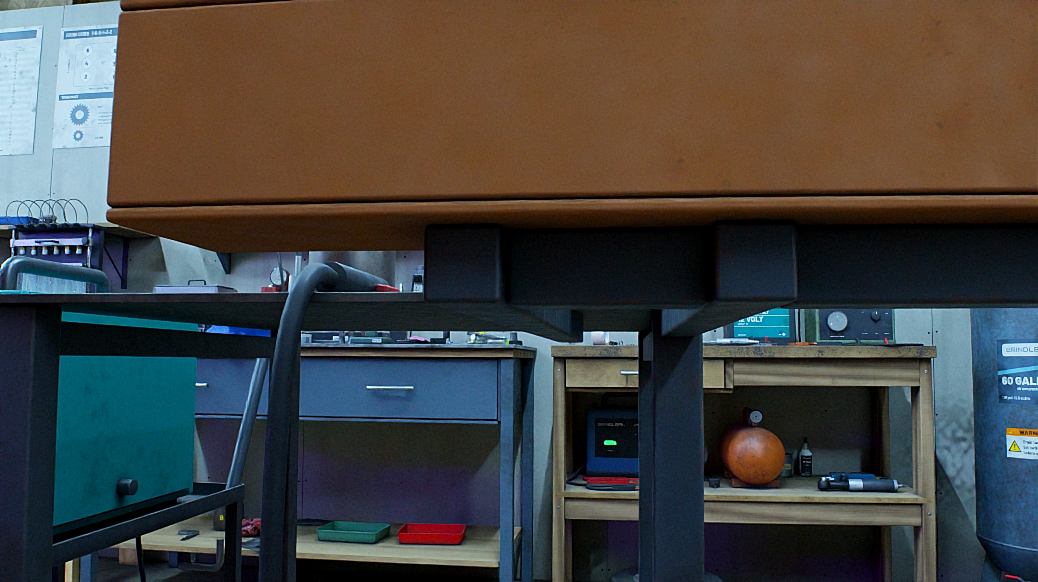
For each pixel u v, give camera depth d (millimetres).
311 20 252
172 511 1093
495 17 246
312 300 614
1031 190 224
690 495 578
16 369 655
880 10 233
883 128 230
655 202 236
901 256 248
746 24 237
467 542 2793
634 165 237
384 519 3195
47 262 1079
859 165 230
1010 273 243
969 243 245
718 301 245
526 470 3072
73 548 887
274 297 619
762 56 236
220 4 258
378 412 2602
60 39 3570
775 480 2671
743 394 3061
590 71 241
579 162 239
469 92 245
